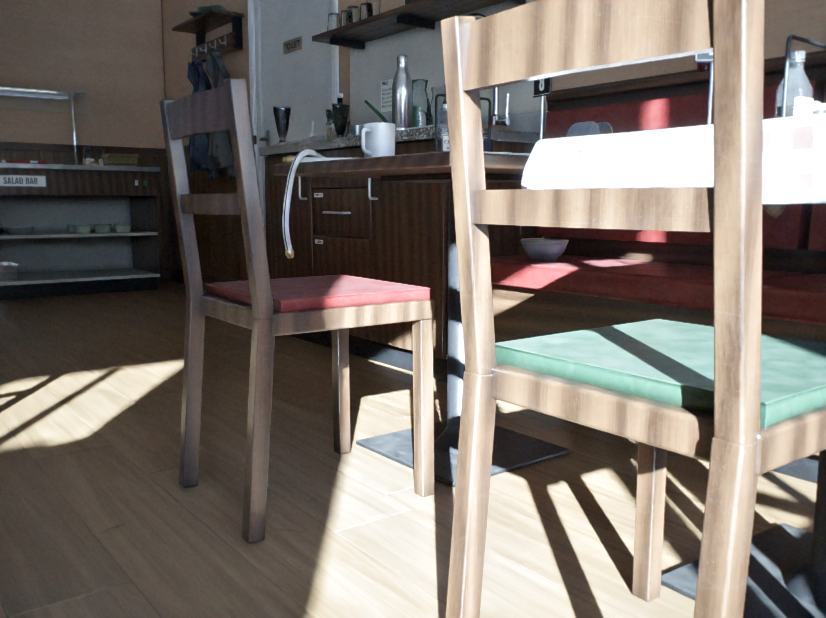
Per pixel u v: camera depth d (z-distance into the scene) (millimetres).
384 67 3703
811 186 896
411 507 1650
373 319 1570
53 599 1266
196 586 1310
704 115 2274
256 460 1456
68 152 5747
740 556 714
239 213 1426
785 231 2083
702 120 2278
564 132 2703
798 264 2133
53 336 3712
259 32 4776
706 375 830
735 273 670
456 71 906
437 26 3367
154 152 6103
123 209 6012
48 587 1305
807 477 1807
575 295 2276
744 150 645
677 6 673
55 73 5636
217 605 1249
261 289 1423
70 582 1323
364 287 1664
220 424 2259
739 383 687
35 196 5630
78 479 1811
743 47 629
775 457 726
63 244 5780
